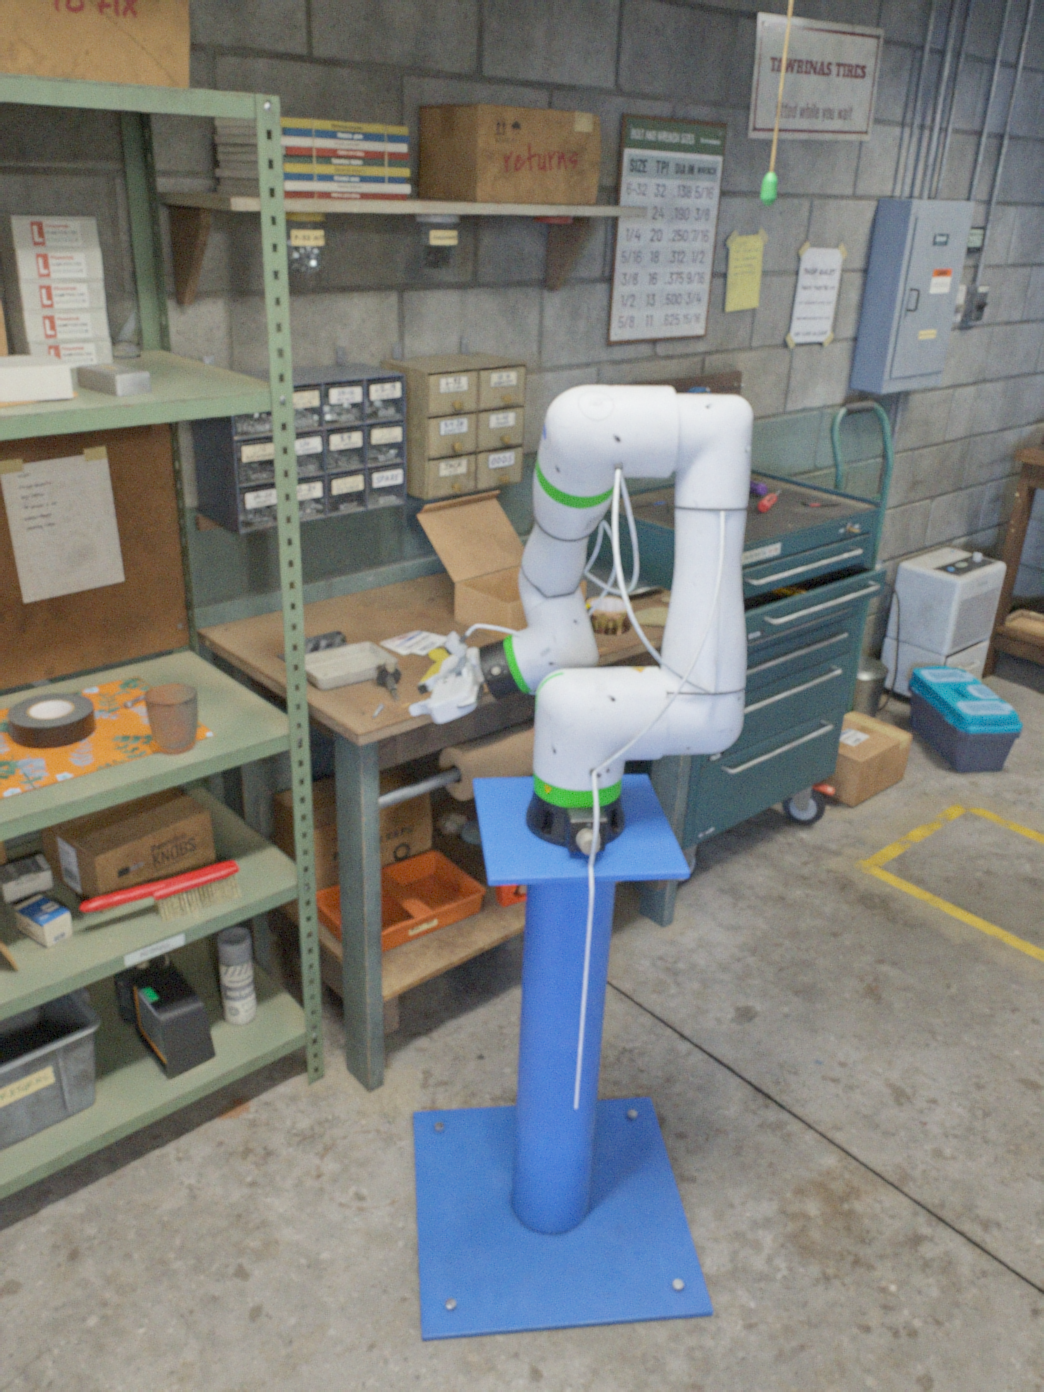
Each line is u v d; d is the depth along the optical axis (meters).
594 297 2.782
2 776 1.834
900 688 4.231
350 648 2.227
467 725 2.174
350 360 2.384
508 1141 2.231
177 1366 1.801
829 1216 2.115
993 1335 1.908
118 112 1.922
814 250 3.276
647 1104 2.335
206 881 2.059
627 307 2.852
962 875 3.190
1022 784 3.697
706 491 1.587
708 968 2.767
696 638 1.630
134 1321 1.868
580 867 1.648
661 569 2.743
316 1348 1.838
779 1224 2.094
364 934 2.184
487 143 2.147
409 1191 2.128
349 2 2.125
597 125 2.274
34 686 2.163
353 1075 2.384
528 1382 1.801
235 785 2.465
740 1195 2.150
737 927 2.924
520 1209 2.050
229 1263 1.973
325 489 2.248
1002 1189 2.189
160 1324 1.865
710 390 3.150
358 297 2.347
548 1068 1.882
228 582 2.367
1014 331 4.237
